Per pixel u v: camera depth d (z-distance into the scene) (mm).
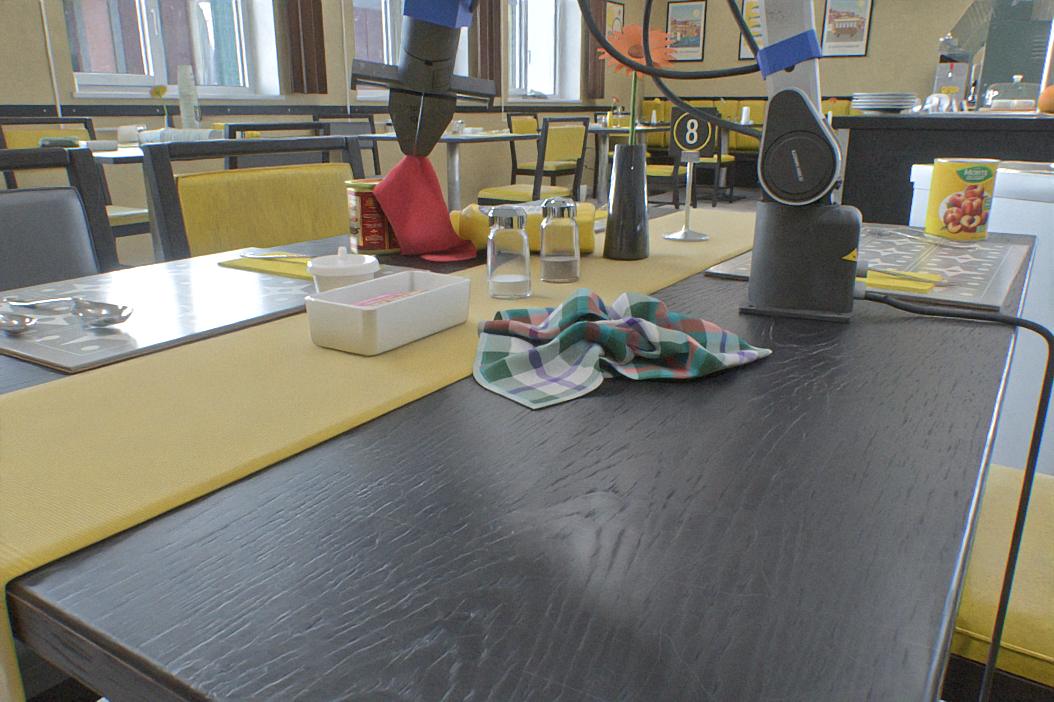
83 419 447
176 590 292
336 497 362
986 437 430
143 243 4488
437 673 250
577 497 362
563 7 8090
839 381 516
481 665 253
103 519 338
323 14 5294
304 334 613
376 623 274
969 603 779
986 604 776
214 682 245
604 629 271
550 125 7856
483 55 6612
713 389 501
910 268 851
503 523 339
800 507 354
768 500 360
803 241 663
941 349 585
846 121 2298
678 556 315
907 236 997
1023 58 3580
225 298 711
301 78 5082
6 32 3749
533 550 319
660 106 9226
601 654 258
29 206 1066
